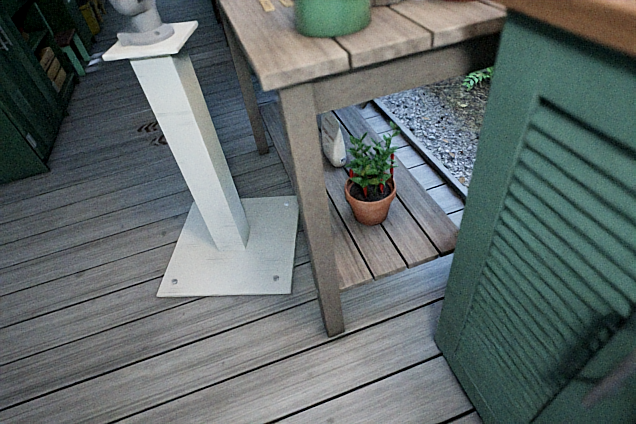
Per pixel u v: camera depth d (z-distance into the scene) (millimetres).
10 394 1050
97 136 2060
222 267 1276
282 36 588
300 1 547
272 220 1411
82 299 1262
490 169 510
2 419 1002
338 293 926
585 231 391
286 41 570
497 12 558
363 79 580
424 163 1570
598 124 338
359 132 1396
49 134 1931
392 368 981
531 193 460
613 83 314
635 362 325
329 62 511
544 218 443
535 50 379
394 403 919
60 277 1348
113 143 1989
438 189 1444
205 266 1288
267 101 2117
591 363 436
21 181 1826
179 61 882
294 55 527
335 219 1089
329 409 927
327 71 518
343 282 931
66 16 2821
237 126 1957
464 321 734
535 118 410
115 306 1226
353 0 534
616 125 322
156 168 1769
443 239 990
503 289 576
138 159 1843
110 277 1318
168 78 876
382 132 1769
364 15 559
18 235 1538
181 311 1183
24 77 1859
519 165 463
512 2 370
